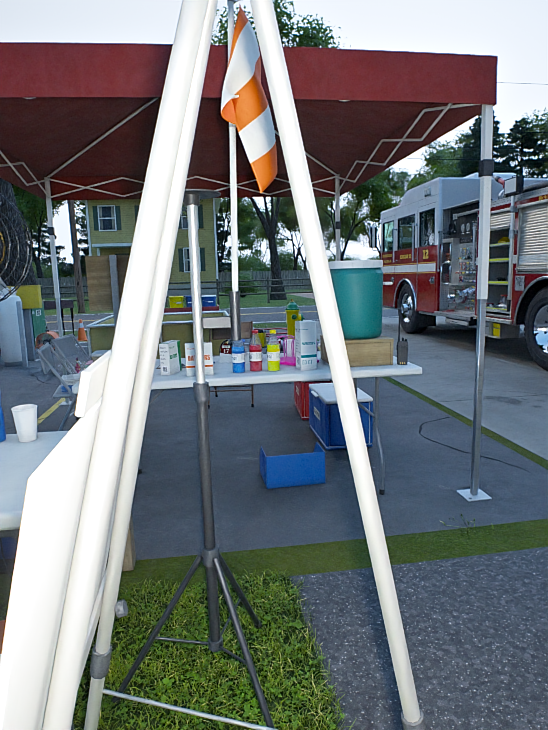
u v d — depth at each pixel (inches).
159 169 15.43
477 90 97.07
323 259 19.99
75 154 182.54
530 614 72.45
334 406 142.74
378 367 109.77
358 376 107.10
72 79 87.30
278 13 967.62
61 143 164.23
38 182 180.07
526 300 260.70
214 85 90.61
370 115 140.18
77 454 13.10
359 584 81.38
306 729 54.98
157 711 57.84
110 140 174.91
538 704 56.92
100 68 87.62
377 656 65.60
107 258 197.21
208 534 56.53
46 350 148.13
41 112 134.17
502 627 70.03
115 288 197.18
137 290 15.28
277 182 208.41
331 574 84.41
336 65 92.86
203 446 54.82
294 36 977.94
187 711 29.41
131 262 15.38
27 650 11.46
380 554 22.41
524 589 78.32
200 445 54.90
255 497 115.36
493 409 181.74
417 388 218.50
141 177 200.99
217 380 103.16
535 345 252.83
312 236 19.75
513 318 268.29
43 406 206.01
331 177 208.53
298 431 163.51
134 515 107.98
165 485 123.46
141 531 100.96
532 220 250.06
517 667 62.63
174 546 94.94
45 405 207.61
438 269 349.53
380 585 22.81
